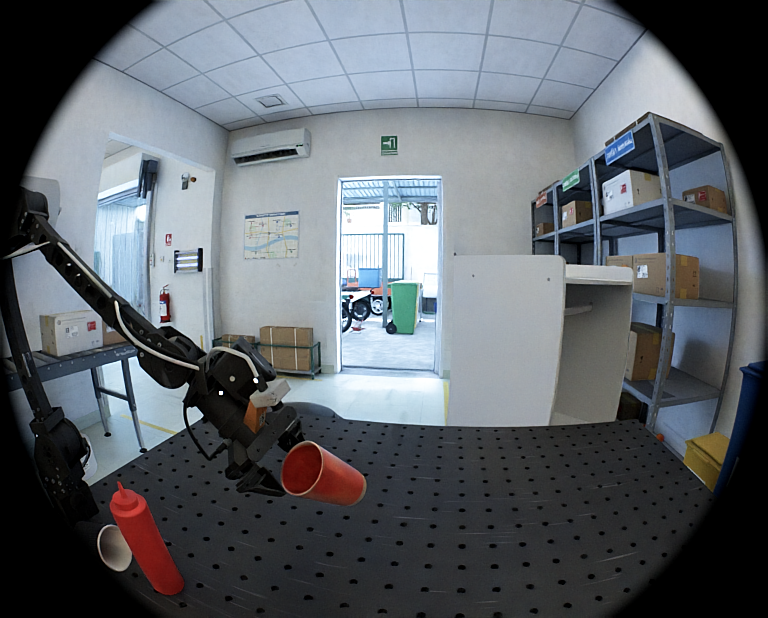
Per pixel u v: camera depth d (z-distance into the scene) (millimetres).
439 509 558
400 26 1918
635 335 1470
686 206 1029
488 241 3515
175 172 3959
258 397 368
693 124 1146
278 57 2264
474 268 1163
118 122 1953
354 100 3269
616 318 1346
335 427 920
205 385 385
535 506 531
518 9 1511
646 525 381
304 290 3854
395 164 3560
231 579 342
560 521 471
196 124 3091
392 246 10071
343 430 903
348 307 6034
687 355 1492
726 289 1117
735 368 1005
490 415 1125
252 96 2935
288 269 3855
